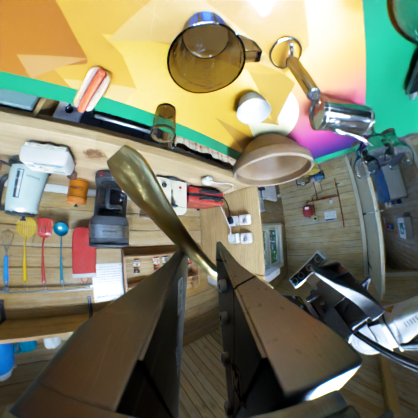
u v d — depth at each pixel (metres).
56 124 0.259
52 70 0.140
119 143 0.387
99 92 0.205
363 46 0.117
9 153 0.258
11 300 0.319
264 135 0.412
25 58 0.098
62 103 0.327
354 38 0.111
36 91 0.161
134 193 0.055
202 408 0.415
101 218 0.475
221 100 0.299
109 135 0.367
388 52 0.106
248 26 0.136
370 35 0.096
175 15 0.118
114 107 0.277
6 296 0.307
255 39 0.156
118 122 0.435
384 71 0.141
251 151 0.373
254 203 0.873
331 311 0.152
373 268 1.121
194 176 0.690
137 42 0.149
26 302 0.367
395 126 0.277
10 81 0.115
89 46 0.130
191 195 0.785
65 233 0.566
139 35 0.138
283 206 2.699
